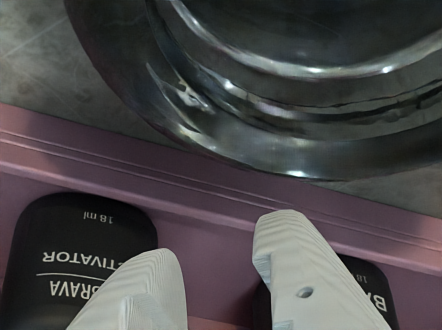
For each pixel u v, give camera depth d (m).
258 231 0.085
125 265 0.090
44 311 0.141
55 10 0.145
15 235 0.162
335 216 0.176
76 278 0.147
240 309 0.196
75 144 0.160
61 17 0.146
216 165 0.172
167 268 0.090
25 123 0.158
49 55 0.152
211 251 0.179
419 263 0.175
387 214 0.183
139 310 0.085
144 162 0.164
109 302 0.084
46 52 0.152
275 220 0.085
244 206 0.166
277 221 0.085
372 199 0.185
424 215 0.189
